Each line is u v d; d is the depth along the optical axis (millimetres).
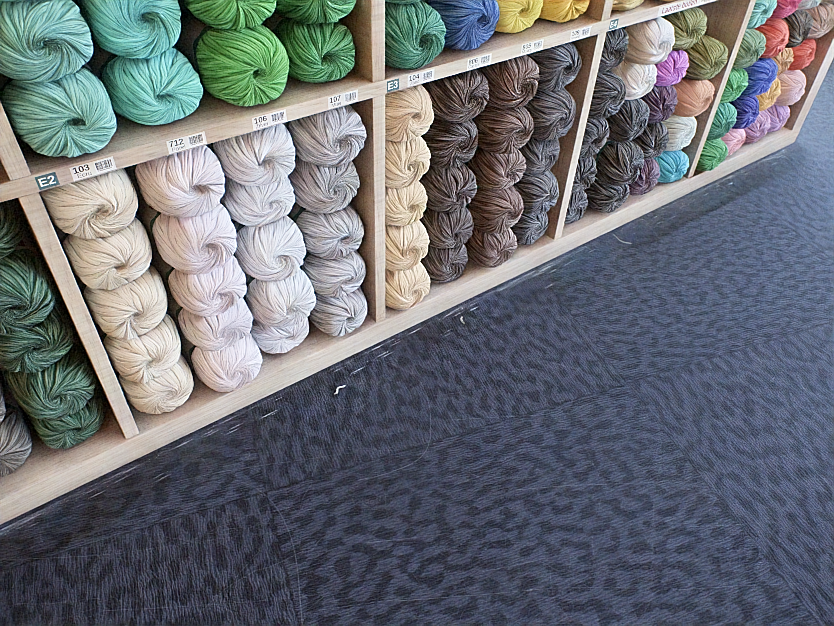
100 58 593
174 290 725
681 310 1028
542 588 698
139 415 802
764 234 1184
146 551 715
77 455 757
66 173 559
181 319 761
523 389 900
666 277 1087
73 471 751
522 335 977
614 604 688
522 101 843
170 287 731
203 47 603
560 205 1044
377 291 893
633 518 762
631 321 1006
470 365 930
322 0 612
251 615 669
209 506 757
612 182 1083
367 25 659
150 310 694
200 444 819
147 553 714
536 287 1058
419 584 697
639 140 1106
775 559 730
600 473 805
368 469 799
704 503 779
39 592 680
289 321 815
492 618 674
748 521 763
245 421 847
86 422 747
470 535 740
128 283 679
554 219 1068
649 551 732
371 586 694
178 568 702
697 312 1026
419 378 909
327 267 833
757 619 681
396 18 672
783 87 1306
